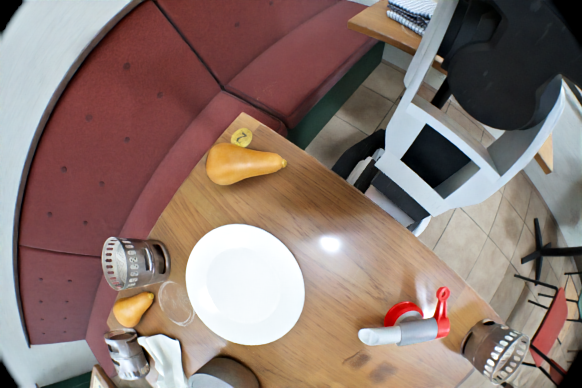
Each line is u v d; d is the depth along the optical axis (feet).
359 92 3.723
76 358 2.260
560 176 1.446
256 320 0.879
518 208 2.477
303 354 0.816
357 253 0.883
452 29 0.316
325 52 2.328
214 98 2.494
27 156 0.727
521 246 2.289
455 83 0.420
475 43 0.253
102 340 2.133
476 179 0.518
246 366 0.846
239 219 1.024
